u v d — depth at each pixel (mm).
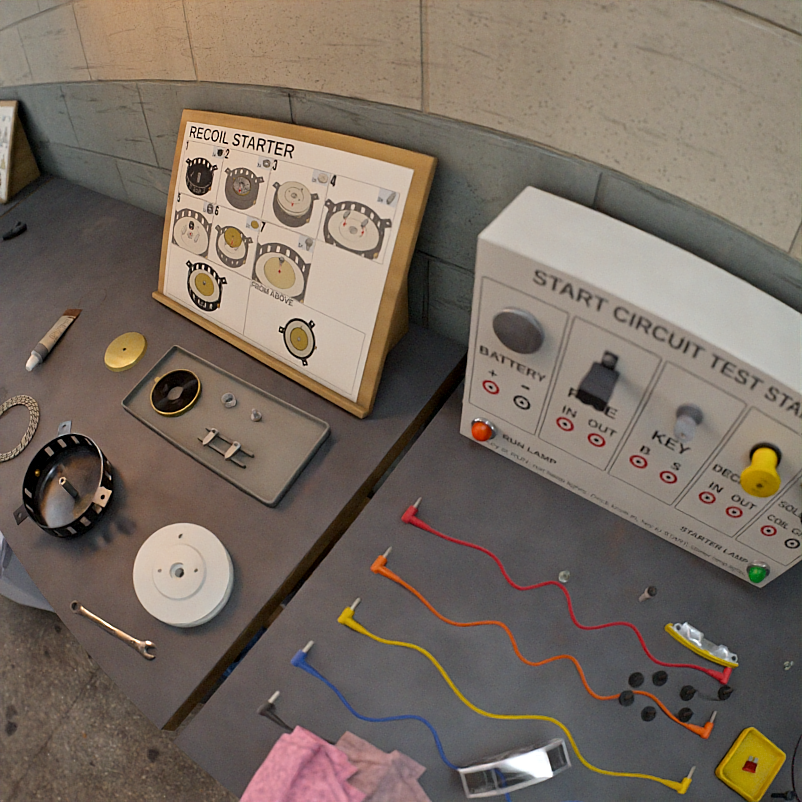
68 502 618
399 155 561
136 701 465
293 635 527
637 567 558
